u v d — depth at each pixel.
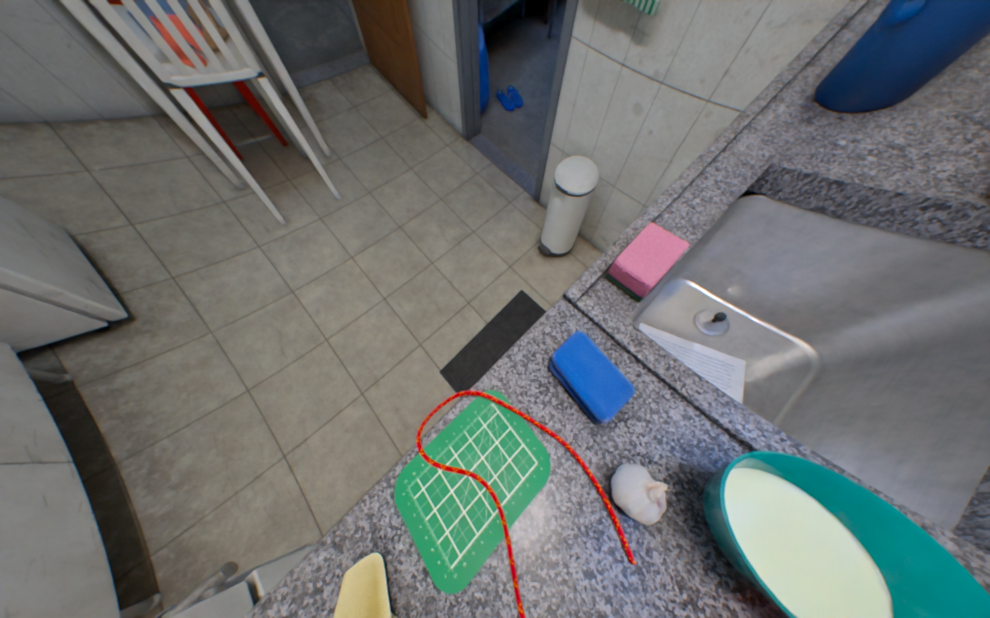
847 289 0.485
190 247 1.511
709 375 0.519
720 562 0.253
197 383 1.226
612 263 0.385
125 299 1.376
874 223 0.442
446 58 1.778
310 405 1.189
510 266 1.532
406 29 1.758
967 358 0.411
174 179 1.684
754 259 0.525
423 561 0.246
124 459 1.114
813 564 0.230
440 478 0.270
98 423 1.165
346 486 1.059
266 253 1.524
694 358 0.532
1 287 1.129
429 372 1.258
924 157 0.441
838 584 0.227
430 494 0.264
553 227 1.420
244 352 1.287
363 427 1.151
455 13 1.572
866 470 0.367
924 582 0.221
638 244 0.363
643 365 0.326
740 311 0.575
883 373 0.452
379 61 2.166
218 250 1.514
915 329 0.465
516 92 2.188
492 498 0.260
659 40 1.020
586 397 0.282
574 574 0.244
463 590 0.238
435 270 1.513
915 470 0.346
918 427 0.376
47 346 1.281
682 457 0.286
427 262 1.536
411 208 1.710
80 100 1.754
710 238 0.535
